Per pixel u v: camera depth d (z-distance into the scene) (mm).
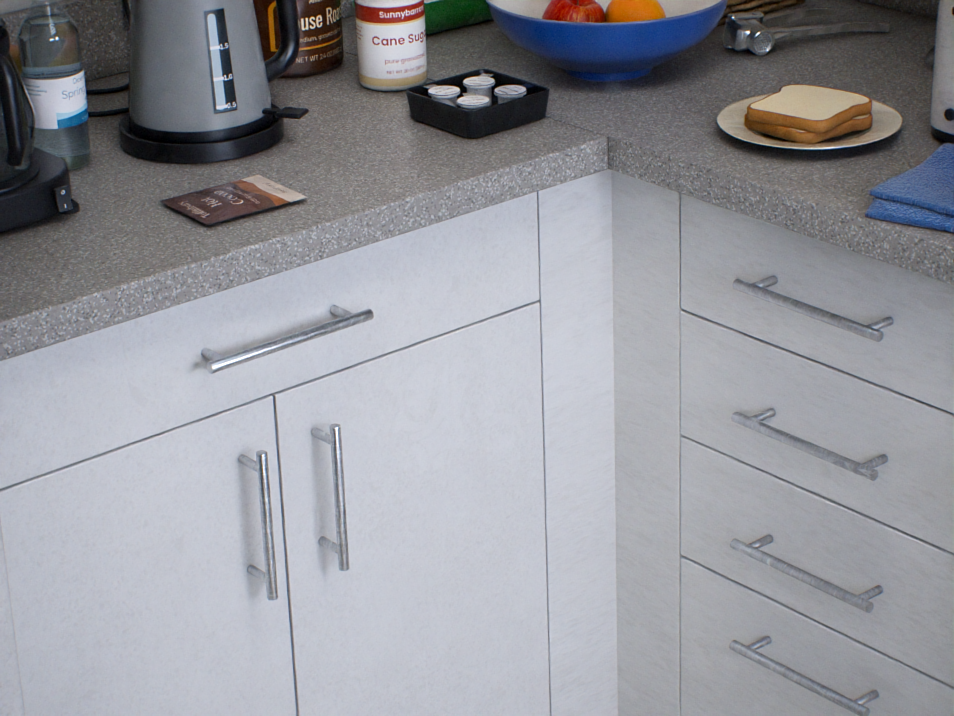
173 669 2524
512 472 2765
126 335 2362
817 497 2617
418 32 2820
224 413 2470
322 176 2566
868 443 2532
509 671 2859
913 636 2561
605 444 2853
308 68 2892
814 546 2642
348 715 2708
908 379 2461
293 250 2417
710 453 2733
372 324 2564
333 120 2742
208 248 2379
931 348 2424
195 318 2411
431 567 2725
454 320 2639
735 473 2709
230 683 2580
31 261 2362
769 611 2731
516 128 2693
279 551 2571
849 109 2600
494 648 2831
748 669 2789
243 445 2498
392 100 2804
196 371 2431
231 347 2451
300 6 2860
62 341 2271
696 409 2730
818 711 2714
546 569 2854
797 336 2570
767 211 2496
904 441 2490
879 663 2614
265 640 2595
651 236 2706
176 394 2423
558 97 2793
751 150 2597
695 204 2635
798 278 2544
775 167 2544
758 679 2780
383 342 2581
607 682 2980
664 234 2689
